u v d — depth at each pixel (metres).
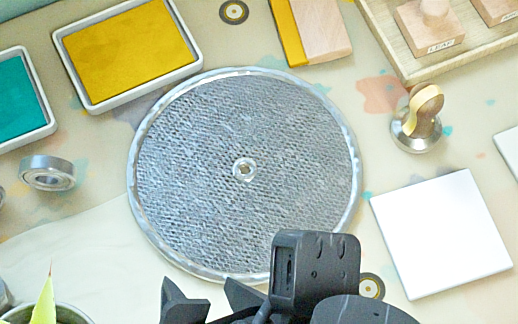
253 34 1.033
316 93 0.988
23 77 0.993
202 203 0.935
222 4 1.050
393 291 0.900
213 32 1.035
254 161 0.953
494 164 0.961
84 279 0.905
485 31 1.030
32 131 0.958
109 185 0.951
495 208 0.939
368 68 1.013
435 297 0.897
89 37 1.015
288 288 0.469
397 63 0.993
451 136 0.976
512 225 0.931
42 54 1.022
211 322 0.507
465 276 0.896
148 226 0.919
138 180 0.945
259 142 0.973
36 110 0.975
